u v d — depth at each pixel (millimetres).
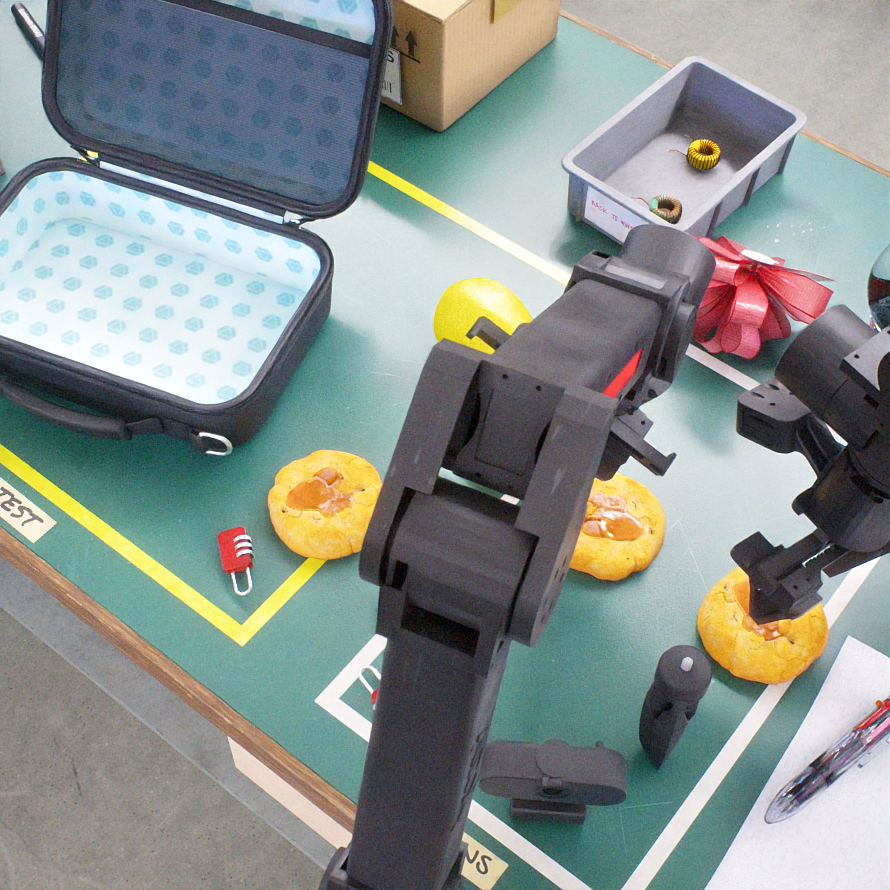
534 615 613
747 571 910
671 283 810
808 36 2613
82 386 1110
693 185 1313
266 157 1176
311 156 1162
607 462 1009
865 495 870
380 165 1326
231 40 1148
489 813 960
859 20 2642
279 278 1223
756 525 1098
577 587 1064
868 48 2595
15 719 1802
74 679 1836
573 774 904
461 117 1366
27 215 1237
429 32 1254
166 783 1755
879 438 844
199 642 1033
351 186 1151
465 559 617
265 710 1002
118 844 1709
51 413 1104
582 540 1063
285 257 1208
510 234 1276
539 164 1329
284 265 1216
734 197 1270
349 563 1073
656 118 1329
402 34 1279
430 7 1243
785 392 941
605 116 1369
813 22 2637
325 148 1156
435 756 688
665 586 1066
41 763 1768
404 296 1231
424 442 623
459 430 649
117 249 1238
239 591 1058
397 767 703
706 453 1138
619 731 997
